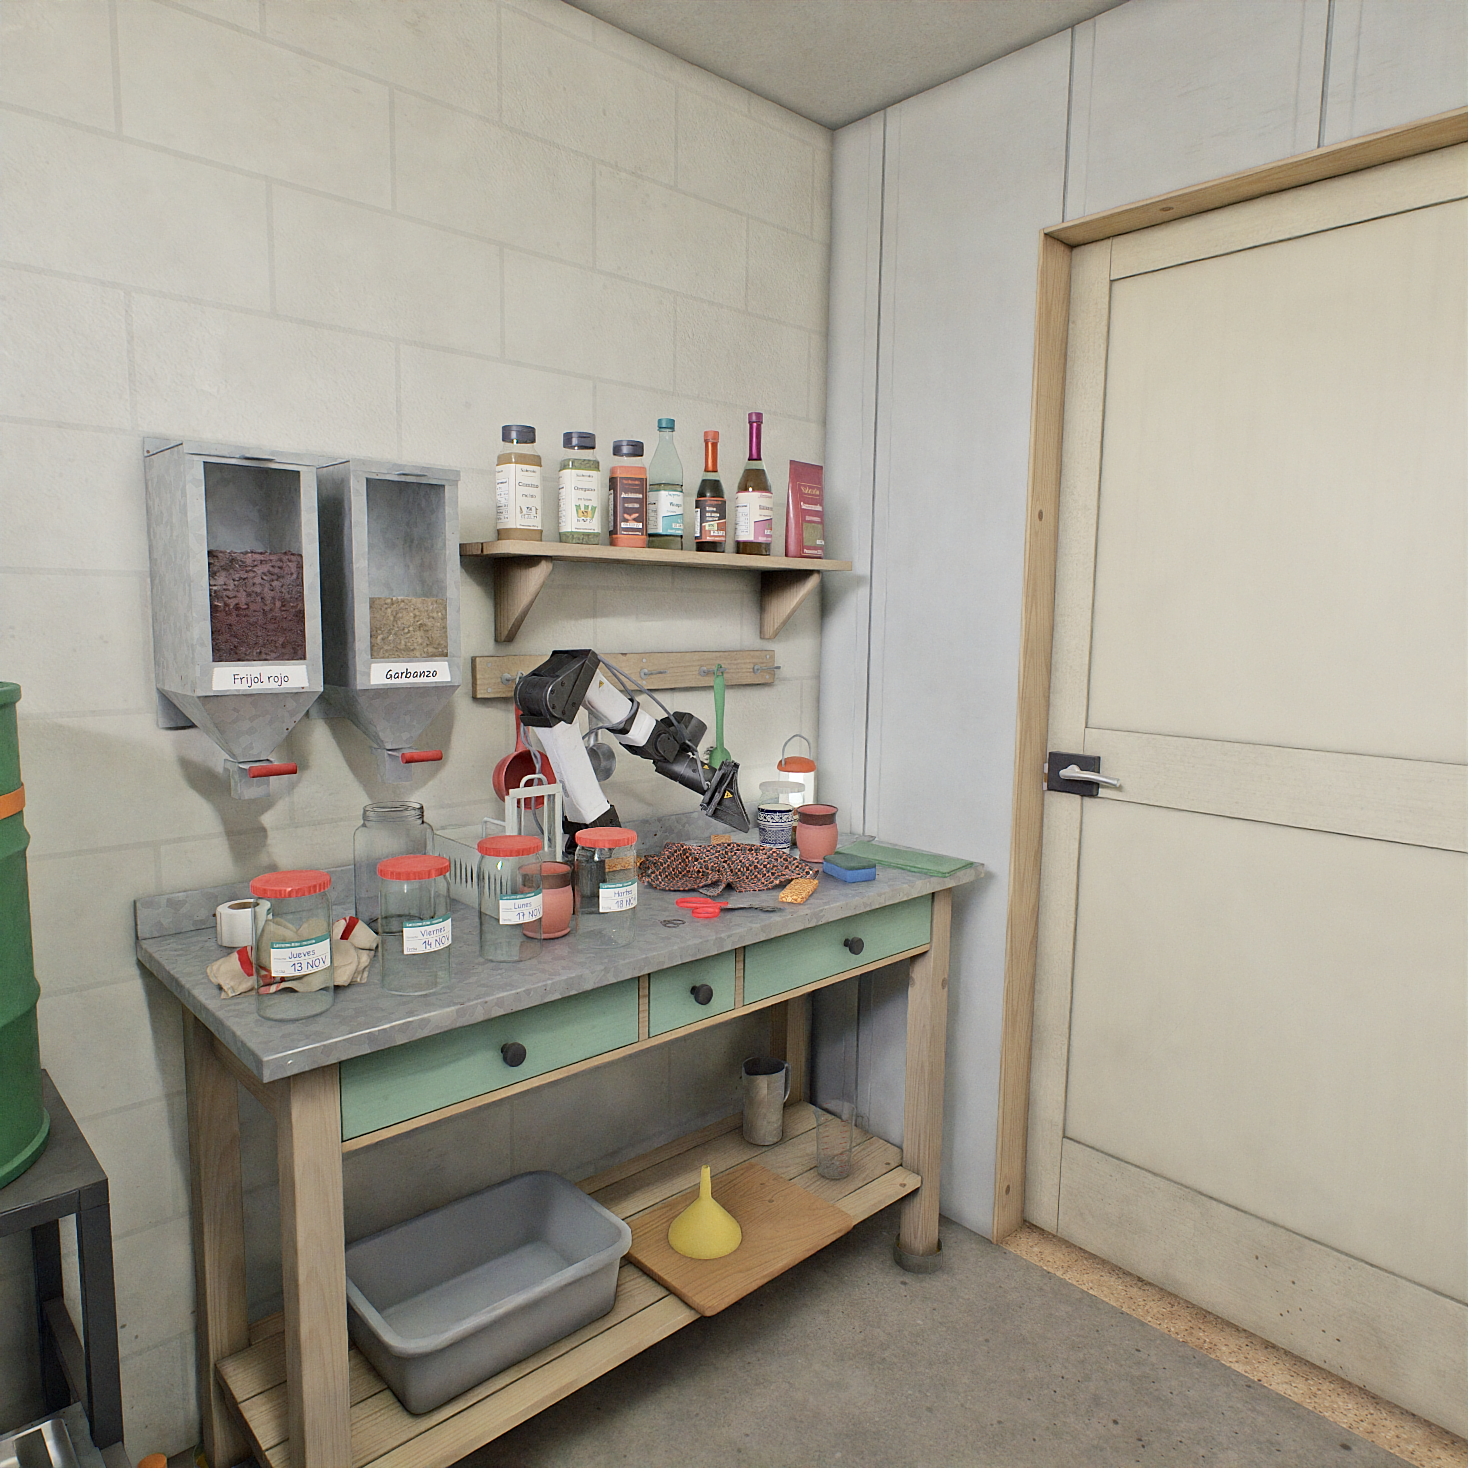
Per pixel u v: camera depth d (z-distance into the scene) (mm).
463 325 1806
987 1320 2003
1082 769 2107
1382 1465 1673
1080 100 1930
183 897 1571
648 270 2059
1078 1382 1845
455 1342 1486
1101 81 1898
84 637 1467
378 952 1499
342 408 1679
